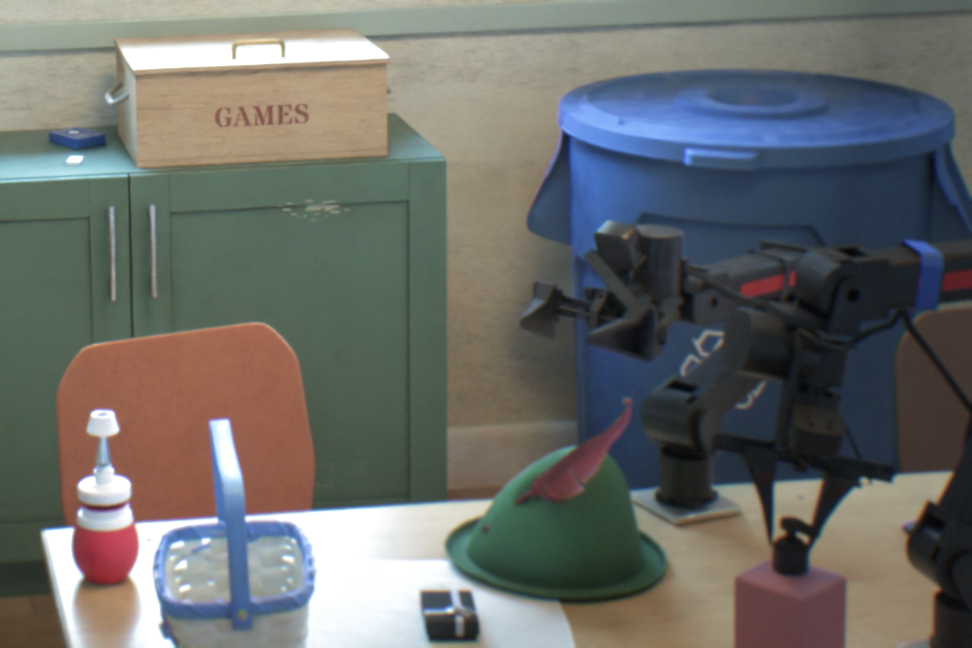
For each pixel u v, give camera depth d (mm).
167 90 4415
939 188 4346
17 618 4429
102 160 4497
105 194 4382
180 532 2551
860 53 5003
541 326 2761
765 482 2390
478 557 2742
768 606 2371
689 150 4208
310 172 4427
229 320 4460
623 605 2644
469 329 4985
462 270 4963
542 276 4988
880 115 4396
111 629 2604
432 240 4480
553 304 2779
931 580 2457
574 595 2647
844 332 2371
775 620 2368
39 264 4394
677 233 2801
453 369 4995
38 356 4422
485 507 2928
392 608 2640
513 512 2717
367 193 4448
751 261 2957
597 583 2677
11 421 4435
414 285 4489
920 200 4309
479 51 4893
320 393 4507
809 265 2403
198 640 2399
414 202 4463
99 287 4408
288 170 4421
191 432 3461
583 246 4480
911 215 4293
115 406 3423
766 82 4705
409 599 2663
